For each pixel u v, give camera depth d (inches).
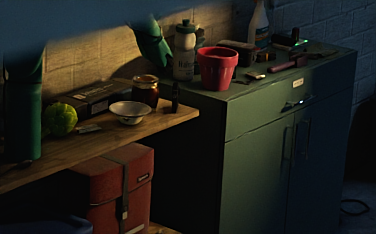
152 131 119.46
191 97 133.45
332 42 179.56
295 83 143.16
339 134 158.92
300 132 148.25
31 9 4.92
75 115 114.42
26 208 120.81
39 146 108.32
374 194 189.85
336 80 153.40
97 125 117.78
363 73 192.93
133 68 135.26
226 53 136.14
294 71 144.19
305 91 146.33
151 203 142.87
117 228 125.31
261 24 151.03
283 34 163.69
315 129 151.88
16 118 105.91
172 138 137.34
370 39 191.63
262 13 150.96
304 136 149.58
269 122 140.61
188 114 124.70
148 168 126.97
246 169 138.24
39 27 5.00
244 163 137.40
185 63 135.94
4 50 4.84
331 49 154.46
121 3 5.46
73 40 5.23
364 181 195.55
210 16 146.84
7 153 108.20
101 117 121.85
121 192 123.41
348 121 160.36
